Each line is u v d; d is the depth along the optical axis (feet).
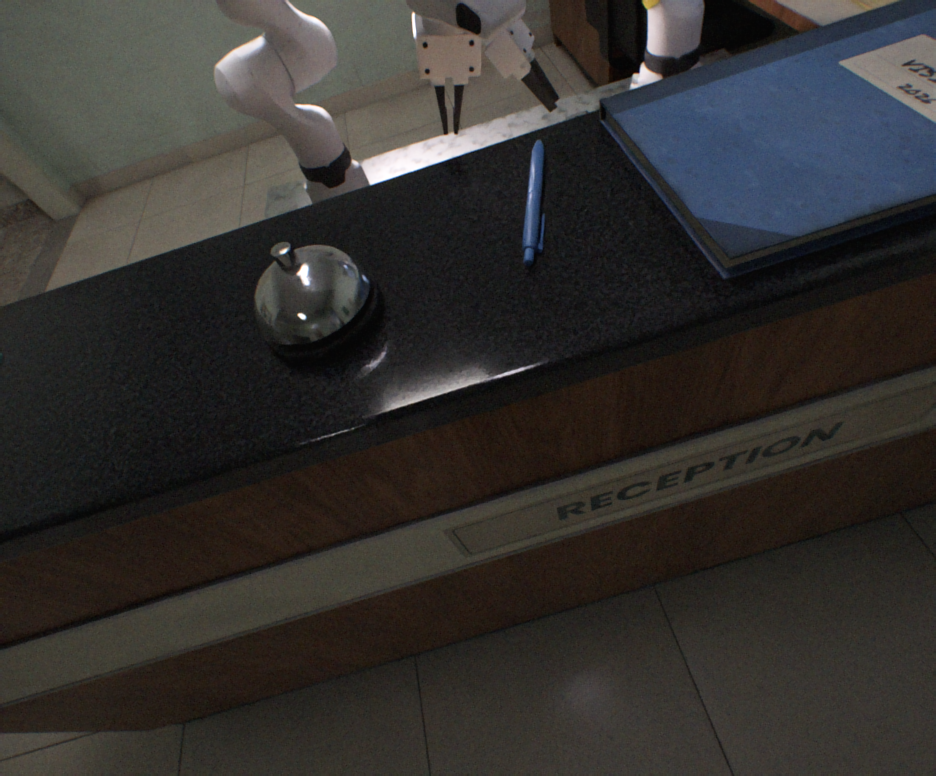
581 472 1.741
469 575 2.453
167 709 3.297
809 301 0.970
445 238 1.231
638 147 1.183
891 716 3.190
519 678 3.728
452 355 1.015
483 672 3.799
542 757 3.437
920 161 0.971
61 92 8.379
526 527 2.054
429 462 1.473
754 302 0.943
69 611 1.730
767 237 0.943
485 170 1.360
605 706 3.525
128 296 1.372
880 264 0.935
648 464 1.824
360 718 3.794
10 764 4.128
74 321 1.357
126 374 1.190
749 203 1.002
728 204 1.013
